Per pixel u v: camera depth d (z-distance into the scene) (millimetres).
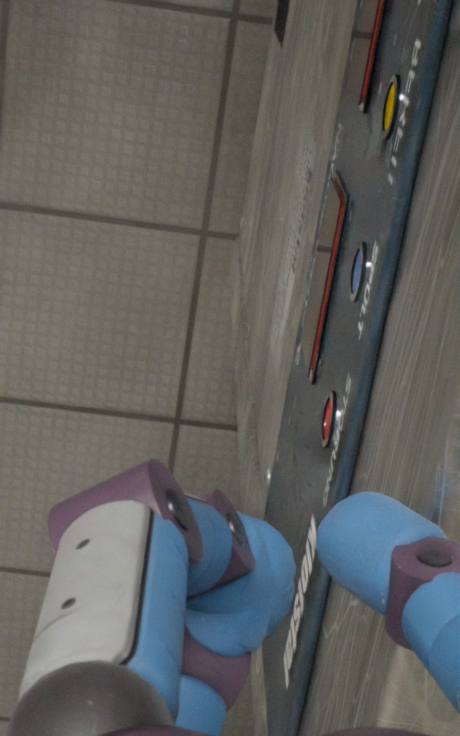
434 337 252
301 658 347
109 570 153
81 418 1196
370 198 329
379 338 306
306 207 519
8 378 1177
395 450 275
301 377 424
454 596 208
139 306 1149
